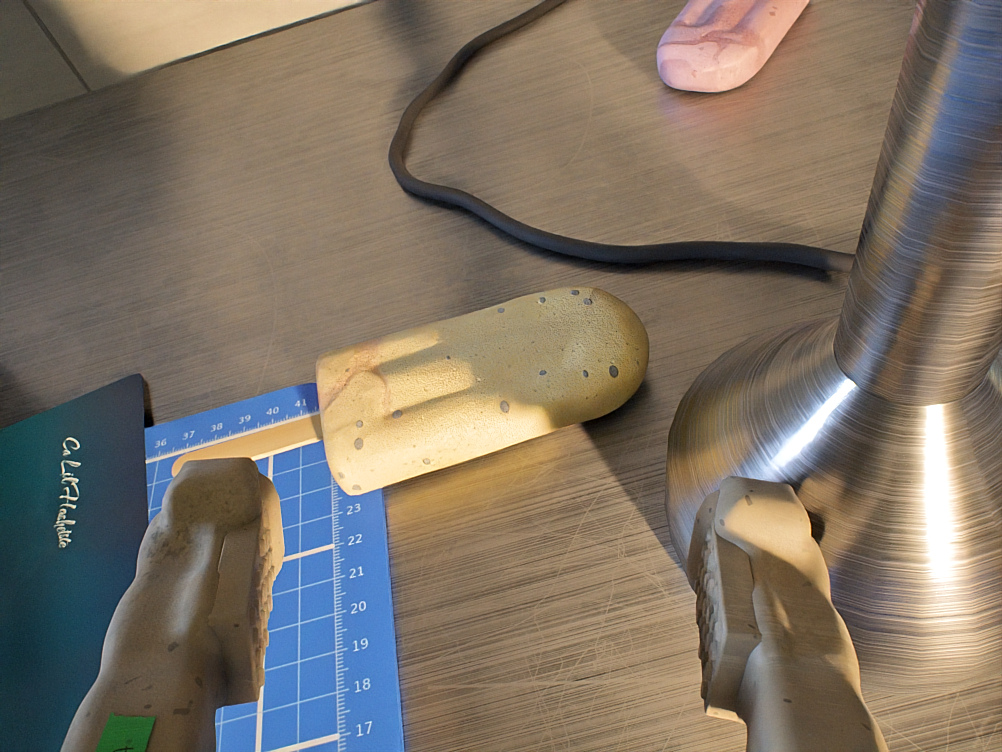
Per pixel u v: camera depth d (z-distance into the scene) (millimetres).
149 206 335
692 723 149
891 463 122
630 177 269
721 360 175
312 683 170
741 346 175
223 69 417
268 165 335
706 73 279
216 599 103
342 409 193
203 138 367
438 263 262
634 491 186
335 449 186
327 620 179
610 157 280
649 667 158
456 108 330
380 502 198
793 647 101
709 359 208
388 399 194
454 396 192
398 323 247
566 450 199
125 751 81
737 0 293
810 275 219
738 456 144
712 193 253
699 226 244
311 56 401
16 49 432
